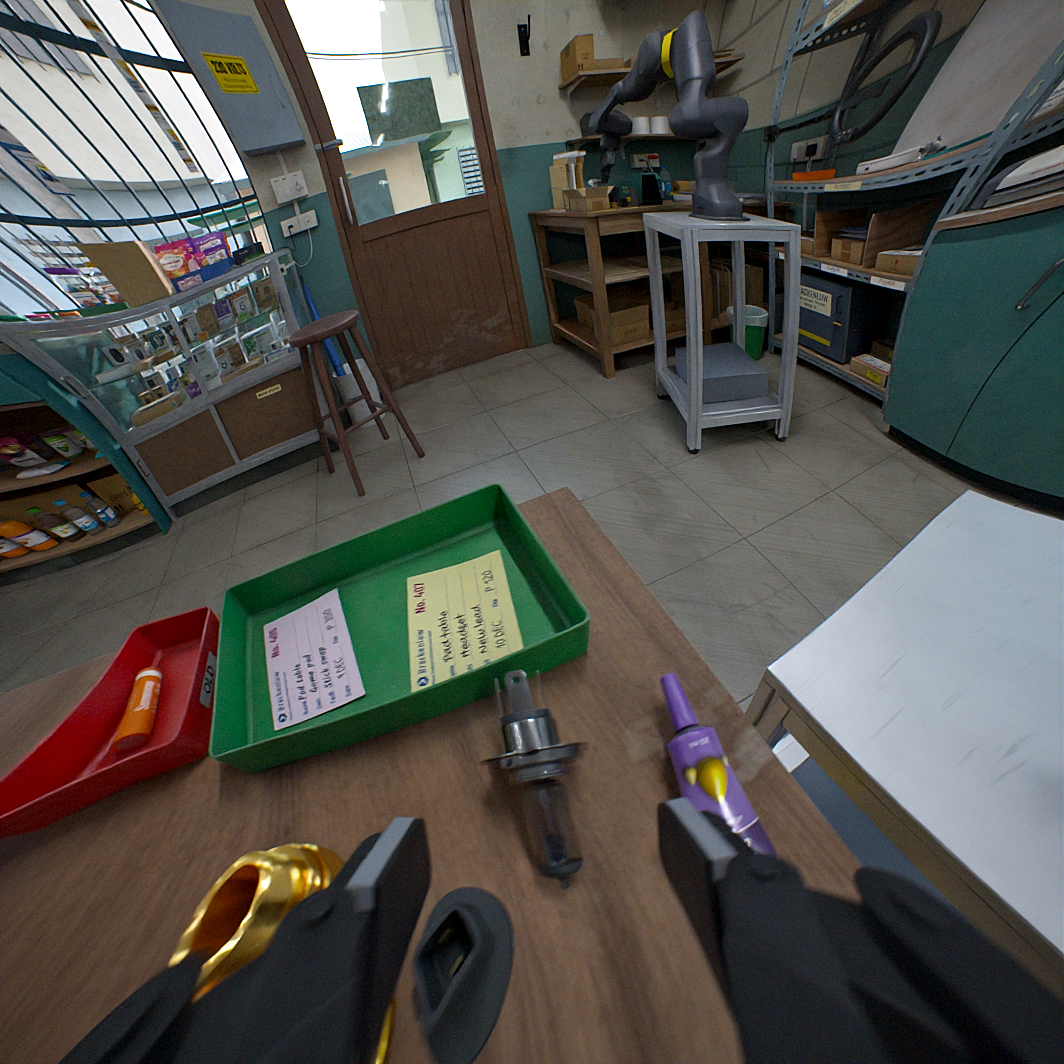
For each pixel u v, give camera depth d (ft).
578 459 5.514
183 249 4.948
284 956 0.175
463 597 0.862
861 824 1.508
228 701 0.651
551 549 0.939
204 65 4.476
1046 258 3.032
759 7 5.784
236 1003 0.181
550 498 1.068
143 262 4.304
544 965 0.390
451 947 0.300
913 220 4.607
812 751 0.997
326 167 5.571
